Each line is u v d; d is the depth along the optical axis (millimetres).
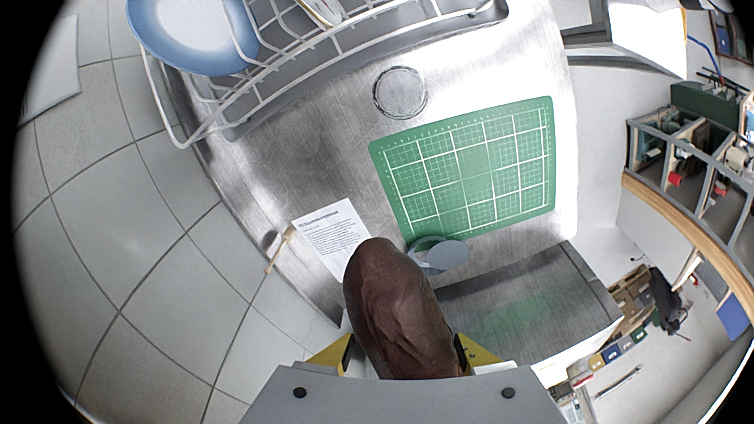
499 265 434
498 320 367
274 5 141
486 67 257
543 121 287
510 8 210
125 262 112
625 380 1717
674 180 687
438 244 371
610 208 1417
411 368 115
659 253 895
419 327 129
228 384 170
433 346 125
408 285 141
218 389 153
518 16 214
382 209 367
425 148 315
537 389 62
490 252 415
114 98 104
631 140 1043
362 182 344
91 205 78
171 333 137
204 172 270
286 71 257
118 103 113
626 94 940
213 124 289
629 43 178
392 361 119
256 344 253
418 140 309
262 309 298
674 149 652
